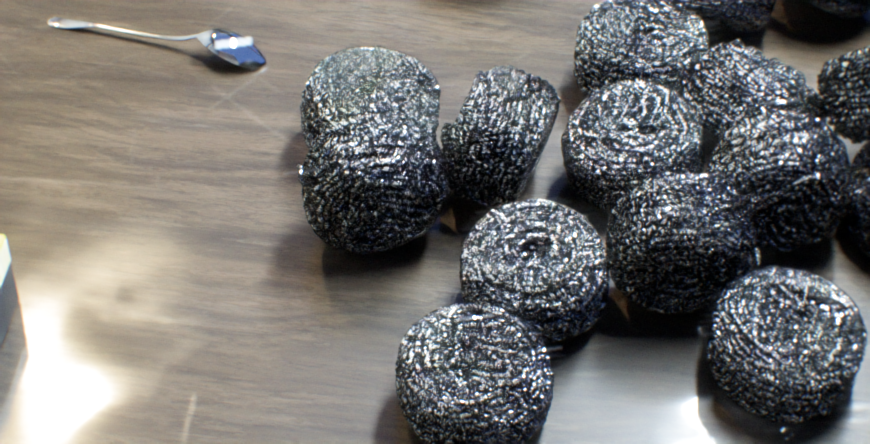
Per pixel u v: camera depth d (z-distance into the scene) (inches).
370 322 41.30
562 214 40.76
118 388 39.94
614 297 41.91
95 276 42.07
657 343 41.03
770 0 46.32
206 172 44.34
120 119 45.50
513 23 48.14
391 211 41.70
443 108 45.96
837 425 39.60
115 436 39.09
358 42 47.54
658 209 39.63
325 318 41.35
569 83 46.64
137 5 48.37
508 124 41.69
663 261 39.80
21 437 39.03
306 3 48.53
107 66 46.78
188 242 42.81
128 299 41.63
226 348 40.73
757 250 40.82
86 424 39.28
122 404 39.65
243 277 42.12
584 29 45.23
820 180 40.76
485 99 41.70
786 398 38.76
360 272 42.28
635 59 44.26
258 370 40.33
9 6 48.26
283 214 43.46
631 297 41.05
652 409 39.80
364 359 40.59
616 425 39.50
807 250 42.97
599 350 40.87
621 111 44.60
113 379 40.10
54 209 43.44
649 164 42.28
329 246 42.80
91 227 43.08
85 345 40.72
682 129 42.77
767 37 47.94
